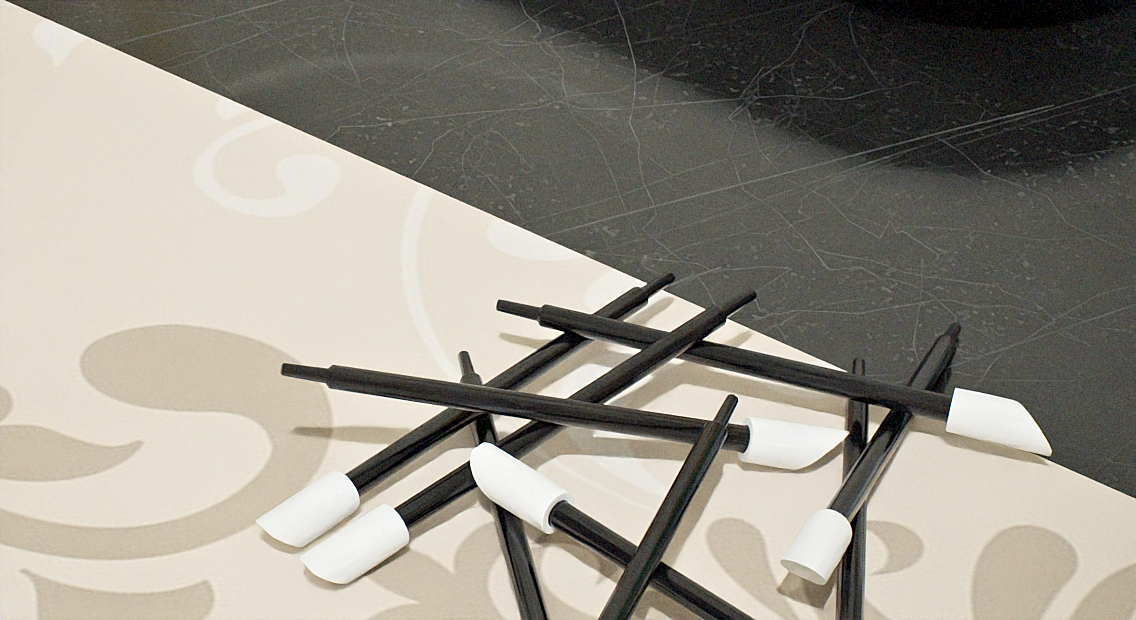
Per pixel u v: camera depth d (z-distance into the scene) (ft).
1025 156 1.425
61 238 1.343
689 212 1.382
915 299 1.329
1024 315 1.321
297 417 1.241
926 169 1.414
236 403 1.248
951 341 1.287
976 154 1.426
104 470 1.211
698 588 1.118
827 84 1.475
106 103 1.435
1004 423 1.209
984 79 1.481
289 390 1.256
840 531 1.138
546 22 1.518
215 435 1.230
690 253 1.355
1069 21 1.528
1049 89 1.474
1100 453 1.243
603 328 1.242
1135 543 1.185
